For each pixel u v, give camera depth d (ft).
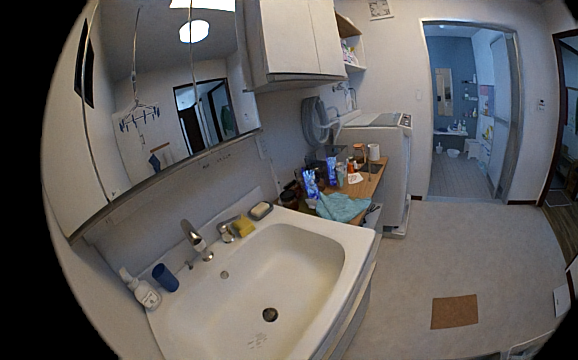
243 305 1.266
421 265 3.286
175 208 1.303
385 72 4.616
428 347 1.308
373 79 4.899
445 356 0.925
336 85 4.558
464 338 1.073
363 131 3.667
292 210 2.171
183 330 0.583
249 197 2.194
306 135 3.298
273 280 1.633
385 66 4.531
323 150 3.826
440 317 1.828
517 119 2.915
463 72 6.700
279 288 1.526
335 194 2.575
